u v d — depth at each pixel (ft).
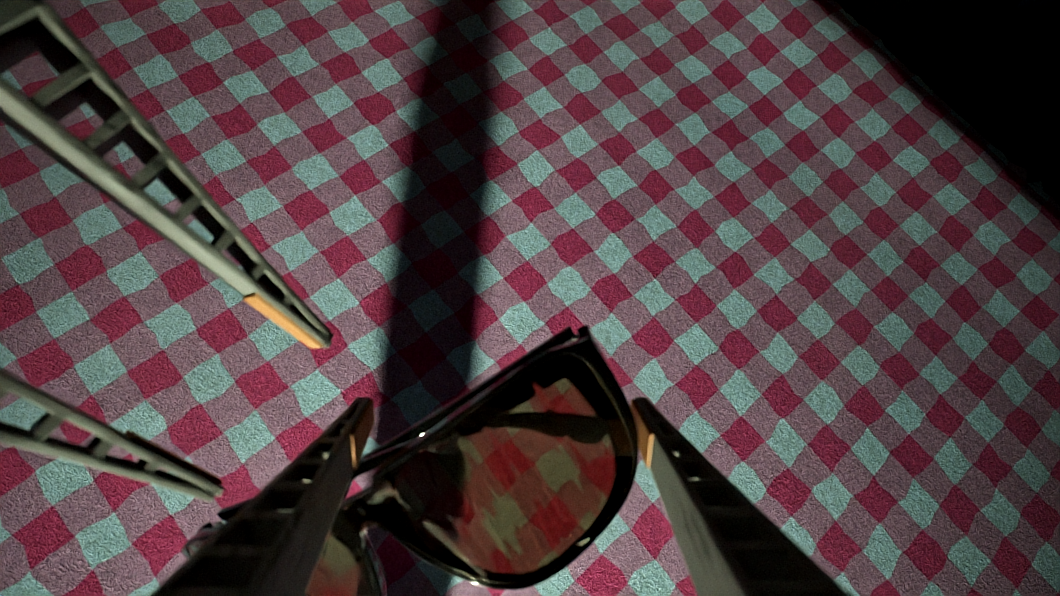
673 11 1.556
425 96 1.354
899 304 1.353
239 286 0.447
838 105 1.510
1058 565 1.196
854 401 1.253
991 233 1.439
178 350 1.084
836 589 0.296
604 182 1.347
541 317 1.212
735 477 1.159
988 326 1.367
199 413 1.053
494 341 1.180
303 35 1.361
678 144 1.415
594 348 0.483
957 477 1.229
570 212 1.306
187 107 1.254
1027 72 5.892
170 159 0.394
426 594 1.009
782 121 1.484
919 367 1.305
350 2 1.413
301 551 0.354
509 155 1.333
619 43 1.495
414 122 1.325
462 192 1.283
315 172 1.247
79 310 1.082
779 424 1.210
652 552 1.087
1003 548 1.191
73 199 1.150
